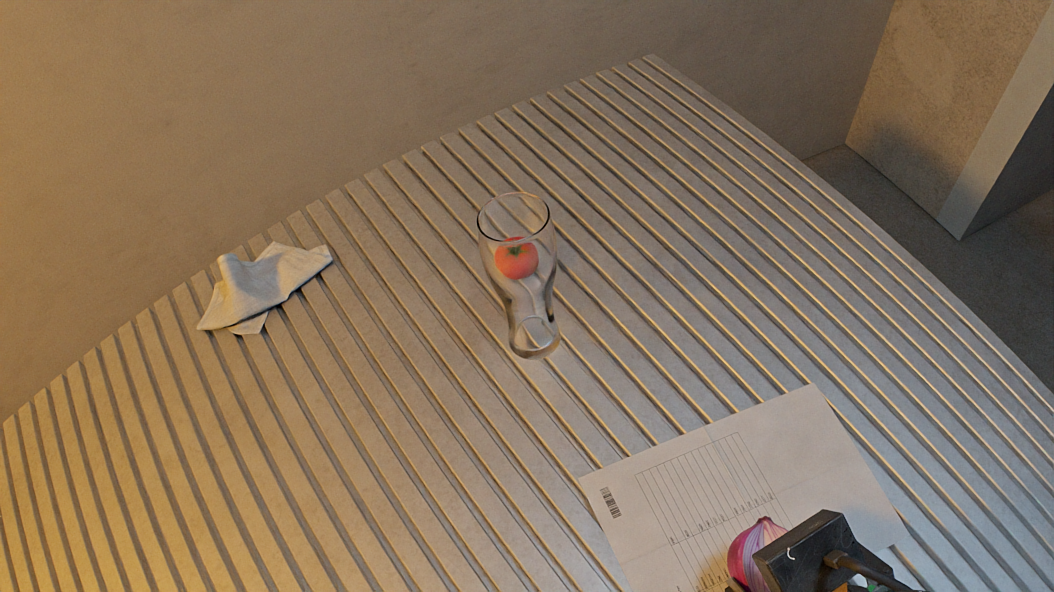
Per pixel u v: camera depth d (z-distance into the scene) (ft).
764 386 2.410
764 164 2.873
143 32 2.047
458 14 3.207
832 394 2.431
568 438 2.296
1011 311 6.611
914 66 5.793
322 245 2.443
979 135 5.762
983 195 6.213
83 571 1.868
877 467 2.342
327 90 3.079
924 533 2.270
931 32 5.352
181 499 2.014
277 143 3.132
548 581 2.071
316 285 2.387
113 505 1.969
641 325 2.451
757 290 2.572
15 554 1.840
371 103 3.359
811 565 1.446
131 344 2.210
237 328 2.274
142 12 1.964
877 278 2.674
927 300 2.665
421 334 2.391
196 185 2.949
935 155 6.372
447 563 2.054
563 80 4.177
